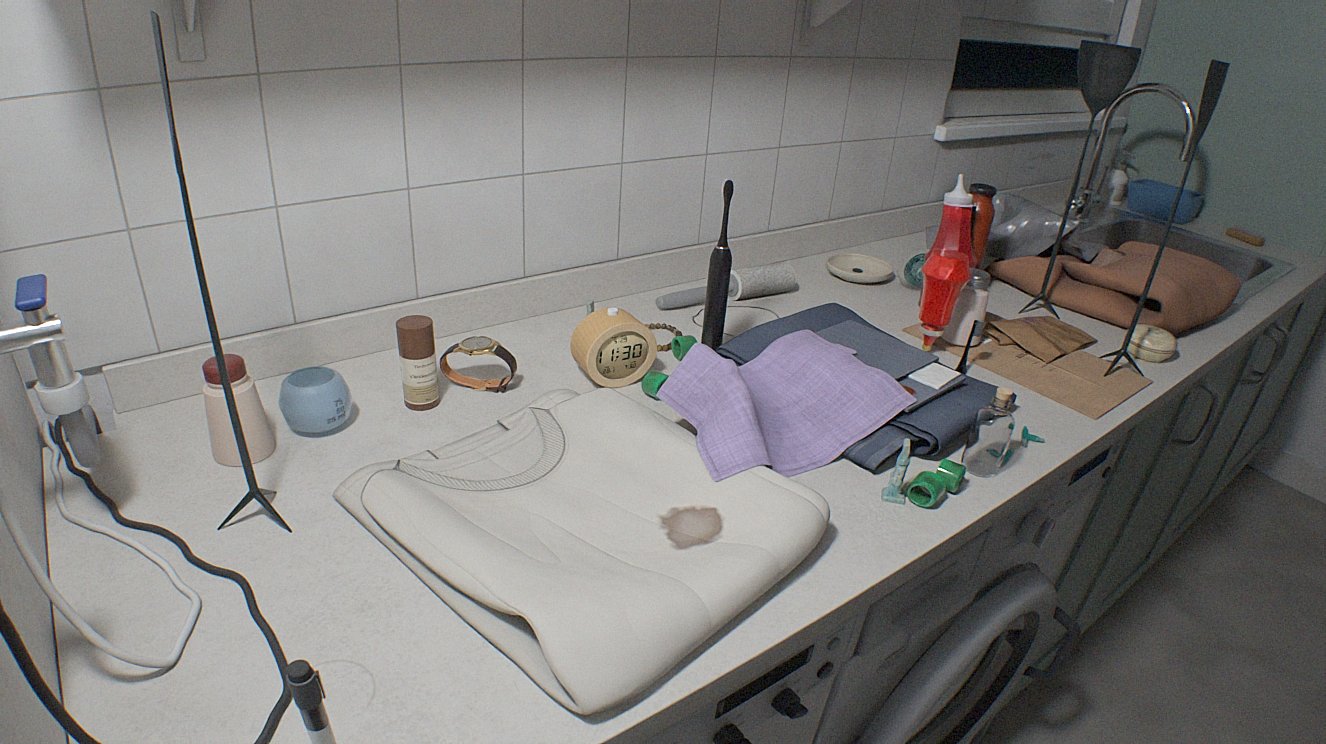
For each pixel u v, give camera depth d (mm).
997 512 734
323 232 847
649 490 688
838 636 711
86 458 575
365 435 781
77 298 718
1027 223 1308
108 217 705
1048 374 978
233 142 747
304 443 761
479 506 659
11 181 638
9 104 610
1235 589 1851
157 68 674
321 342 895
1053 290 1210
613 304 1118
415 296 952
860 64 1235
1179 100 1450
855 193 1374
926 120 1406
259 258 816
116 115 670
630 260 1123
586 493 686
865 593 620
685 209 1152
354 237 871
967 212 1076
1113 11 1725
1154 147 1904
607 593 534
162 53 426
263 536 632
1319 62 1527
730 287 1137
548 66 918
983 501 731
